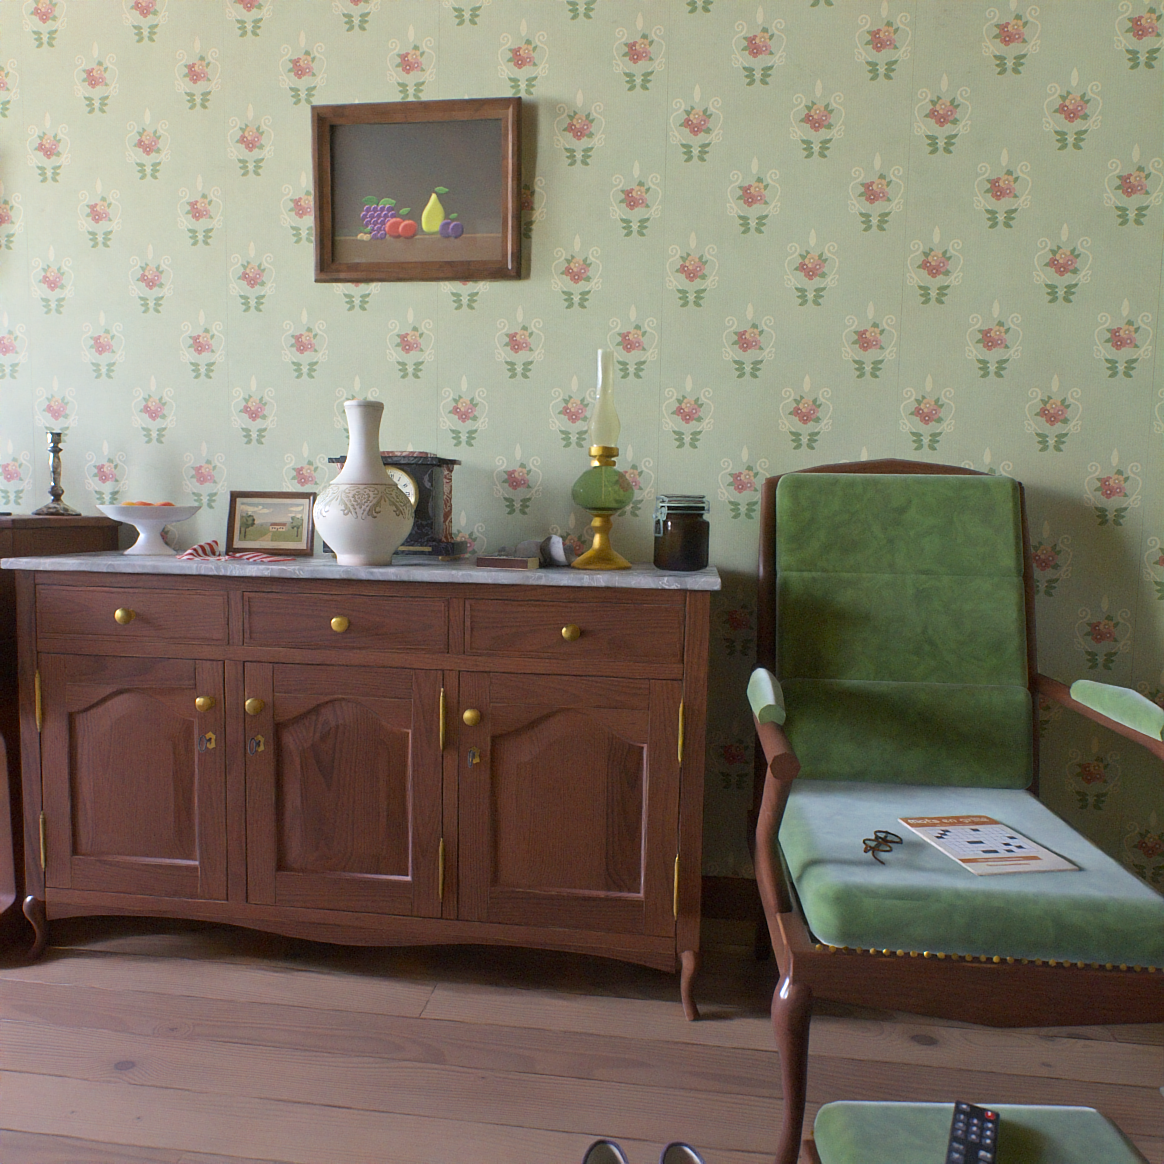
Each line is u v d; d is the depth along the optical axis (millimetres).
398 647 1752
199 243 2216
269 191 2182
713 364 2078
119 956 1940
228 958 1940
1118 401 1971
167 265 2232
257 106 2169
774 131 2019
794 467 2073
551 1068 1581
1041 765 2056
